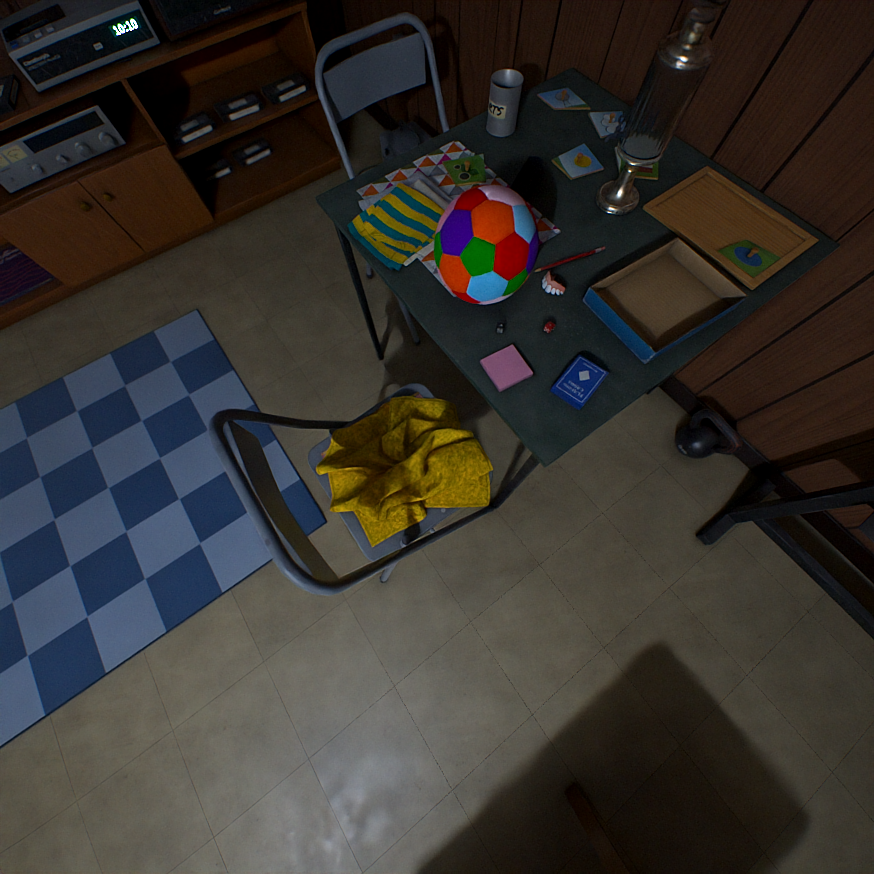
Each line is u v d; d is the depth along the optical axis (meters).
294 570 0.521
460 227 0.610
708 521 1.288
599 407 0.679
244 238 1.811
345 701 1.121
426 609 1.205
